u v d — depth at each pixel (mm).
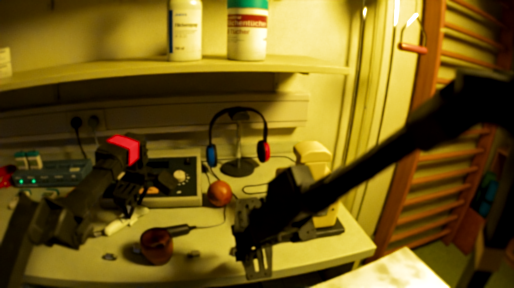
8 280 180
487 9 1070
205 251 594
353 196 1295
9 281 179
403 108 1189
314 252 601
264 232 337
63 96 838
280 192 317
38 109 773
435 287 429
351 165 247
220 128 966
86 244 561
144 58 782
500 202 163
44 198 257
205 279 520
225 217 712
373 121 1177
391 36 1026
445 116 148
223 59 720
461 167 1513
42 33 725
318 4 915
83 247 549
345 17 955
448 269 1462
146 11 801
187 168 816
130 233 623
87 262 509
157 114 894
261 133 1078
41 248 511
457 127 144
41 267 458
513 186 143
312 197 273
